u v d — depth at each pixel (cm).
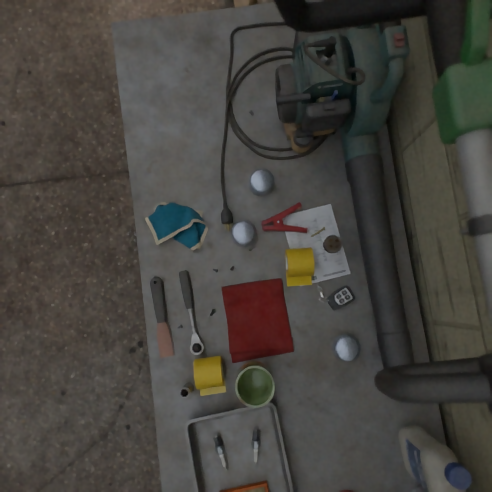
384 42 74.7
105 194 184.7
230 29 109.8
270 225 104.2
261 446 98.1
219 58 109.0
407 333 94.1
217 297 102.2
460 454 94.5
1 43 192.1
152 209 104.6
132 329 178.3
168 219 102.1
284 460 94.3
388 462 98.1
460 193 78.7
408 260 103.2
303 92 85.7
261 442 98.2
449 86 33.2
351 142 98.7
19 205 184.1
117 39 109.5
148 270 103.0
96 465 172.4
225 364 100.5
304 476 97.8
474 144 33.2
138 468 172.3
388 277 94.7
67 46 192.1
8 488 171.6
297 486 97.5
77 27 193.1
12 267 181.2
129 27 109.8
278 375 100.2
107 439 173.5
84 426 174.0
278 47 108.5
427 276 97.5
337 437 98.7
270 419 98.7
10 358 177.0
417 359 100.6
